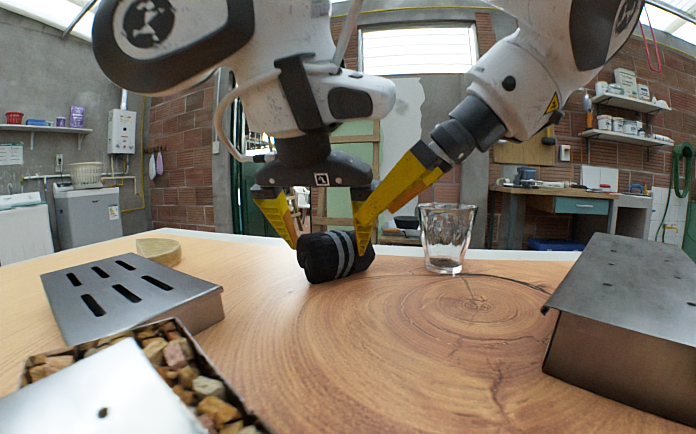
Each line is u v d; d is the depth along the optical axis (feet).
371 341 0.605
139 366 0.219
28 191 4.324
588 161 5.106
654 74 3.962
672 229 4.398
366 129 6.404
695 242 3.678
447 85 5.745
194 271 1.039
